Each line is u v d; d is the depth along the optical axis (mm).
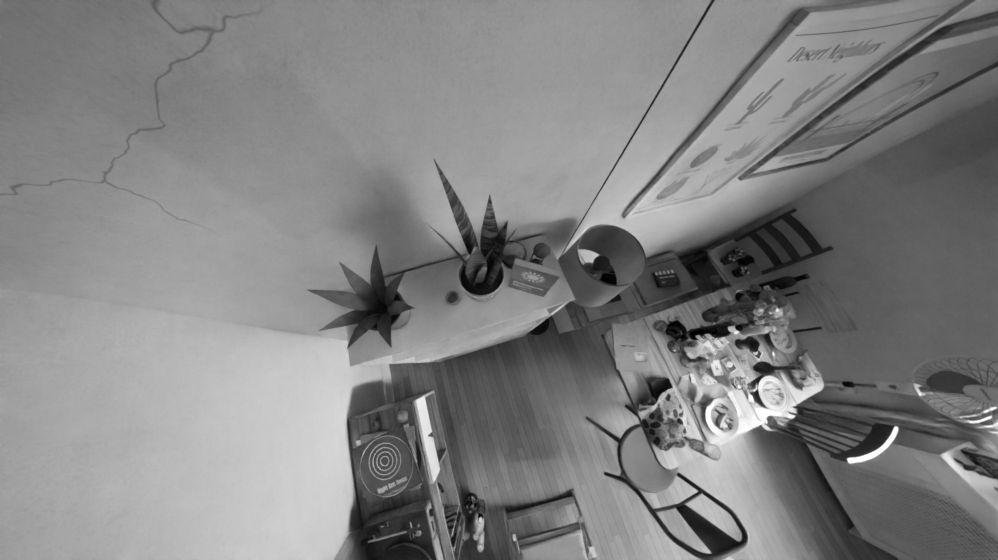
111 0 158
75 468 365
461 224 467
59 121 203
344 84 276
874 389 1345
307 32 218
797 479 1602
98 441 395
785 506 1541
